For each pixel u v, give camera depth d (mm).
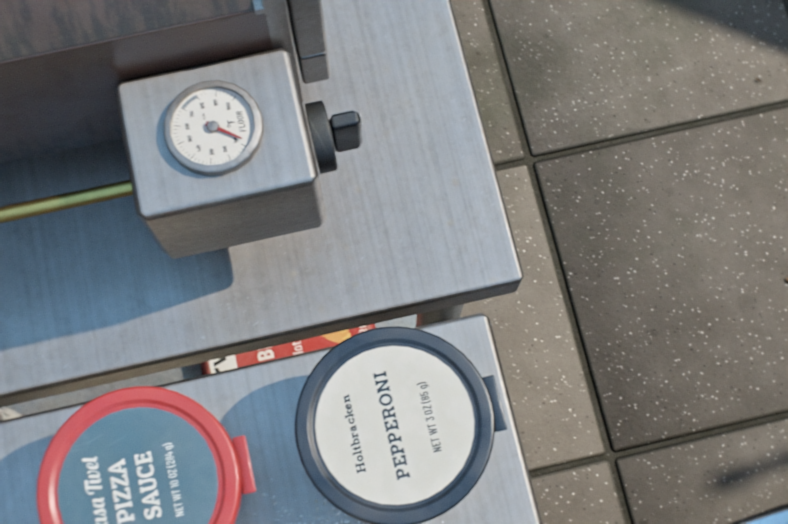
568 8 1718
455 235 774
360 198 781
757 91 1685
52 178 784
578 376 1580
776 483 1543
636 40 1705
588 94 1684
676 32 1709
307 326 761
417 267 769
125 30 601
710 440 1557
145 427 603
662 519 1531
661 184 1648
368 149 790
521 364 1584
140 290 765
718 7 1719
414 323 1474
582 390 1575
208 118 631
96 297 764
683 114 1676
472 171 786
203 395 667
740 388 1575
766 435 1559
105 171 786
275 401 666
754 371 1581
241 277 767
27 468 656
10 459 658
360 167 786
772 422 1566
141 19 600
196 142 628
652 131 1674
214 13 604
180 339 756
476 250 772
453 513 650
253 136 625
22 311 761
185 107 633
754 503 1537
